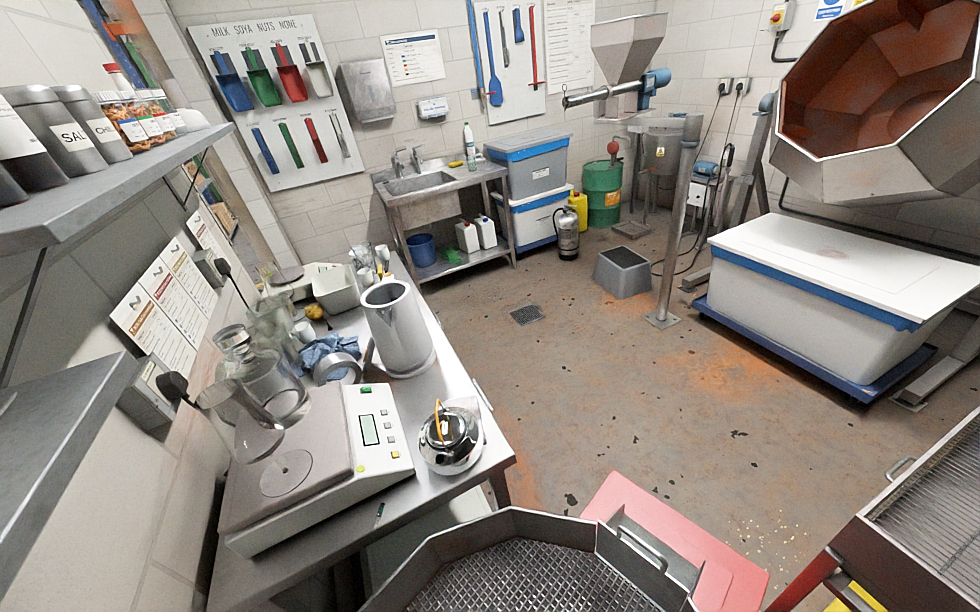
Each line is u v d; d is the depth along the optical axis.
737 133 2.943
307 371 1.084
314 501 0.658
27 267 0.563
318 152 2.546
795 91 1.863
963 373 1.767
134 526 0.571
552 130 3.099
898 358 1.616
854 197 1.574
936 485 0.740
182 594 0.610
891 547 0.581
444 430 0.741
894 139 1.798
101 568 0.498
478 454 0.760
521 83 2.958
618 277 2.576
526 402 1.973
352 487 0.684
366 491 0.707
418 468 0.773
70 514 0.486
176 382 0.688
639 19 1.616
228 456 0.894
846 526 0.638
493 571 0.752
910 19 1.526
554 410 1.905
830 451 1.544
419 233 3.217
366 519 0.699
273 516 0.641
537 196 3.031
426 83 2.683
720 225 3.042
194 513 0.708
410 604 0.732
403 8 2.414
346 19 2.313
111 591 0.499
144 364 0.669
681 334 2.249
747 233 2.008
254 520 0.624
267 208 2.487
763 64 2.613
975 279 1.457
